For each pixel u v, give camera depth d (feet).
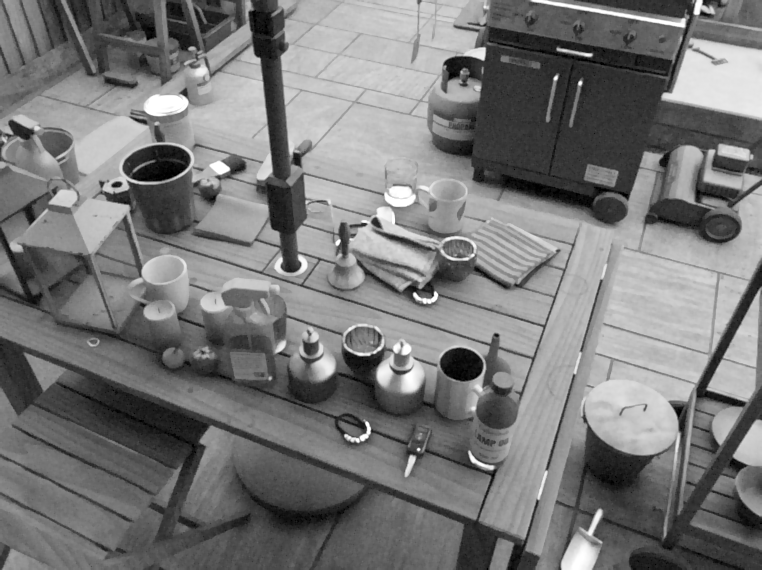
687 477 5.847
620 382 6.621
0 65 11.107
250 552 6.145
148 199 5.216
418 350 4.647
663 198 9.392
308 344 4.103
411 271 5.029
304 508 6.282
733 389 7.517
